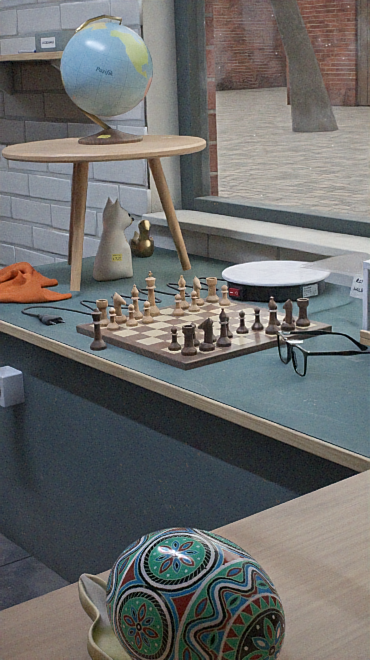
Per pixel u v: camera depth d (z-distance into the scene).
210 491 1.552
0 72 3.078
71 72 2.144
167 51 2.624
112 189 2.794
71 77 2.148
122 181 2.745
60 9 2.837
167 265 2.416
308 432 1.332
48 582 1.994
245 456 1.466
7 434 2.086
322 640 0.325
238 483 1.492
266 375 1.572
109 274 2.259
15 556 2.104
